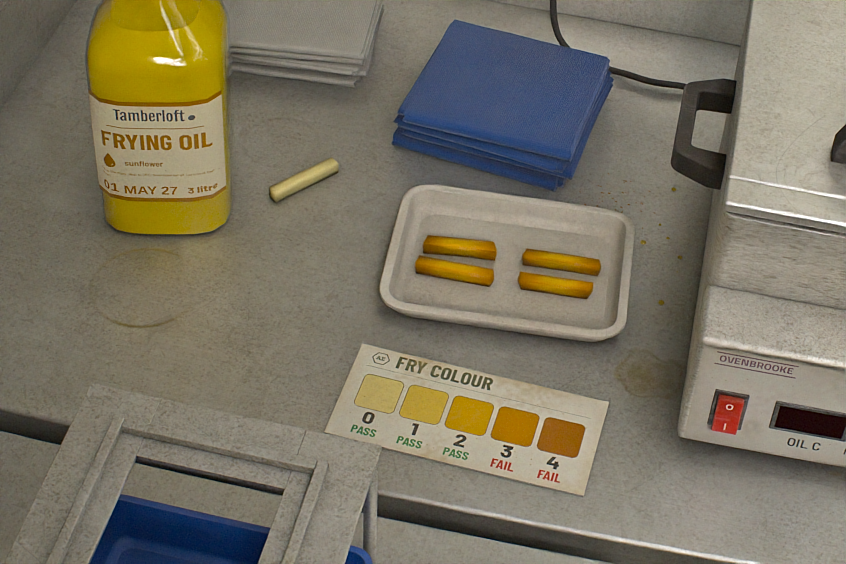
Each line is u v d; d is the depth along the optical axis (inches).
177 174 53.17
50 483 40.09
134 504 44.48
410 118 58.43
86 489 39.76
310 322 52.80
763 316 47.91
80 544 38.80
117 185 53.38
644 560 47.83
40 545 38.62
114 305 52.43
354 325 52.91
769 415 48.56
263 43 61.35
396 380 51.18
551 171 58.06
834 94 51.01
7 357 50.20
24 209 55.40
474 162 59.07
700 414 49.03
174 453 41.31
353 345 52.23
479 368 52.04
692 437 49.77
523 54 61.83
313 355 51.73
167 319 52.22
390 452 49.06
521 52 61.90
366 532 44.29
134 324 51.90
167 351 51.18
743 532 48.04
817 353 46.96
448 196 57.10
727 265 48.12
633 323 54.24
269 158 58.72
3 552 44.62
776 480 49.69
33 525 39.04
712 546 47.54
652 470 49.54
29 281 52.82
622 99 63.38
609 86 62.55
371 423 49.74
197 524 44.50
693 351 48.64
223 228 55.72
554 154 57.80
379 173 58.69
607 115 62.53
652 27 67.00
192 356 51.14
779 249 47.37
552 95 60.06
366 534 44.36
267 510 46.91
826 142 49.12
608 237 57.07
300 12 63.05
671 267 56.47
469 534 48.44
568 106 59.68
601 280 55.48
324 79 62.11
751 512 48.65
